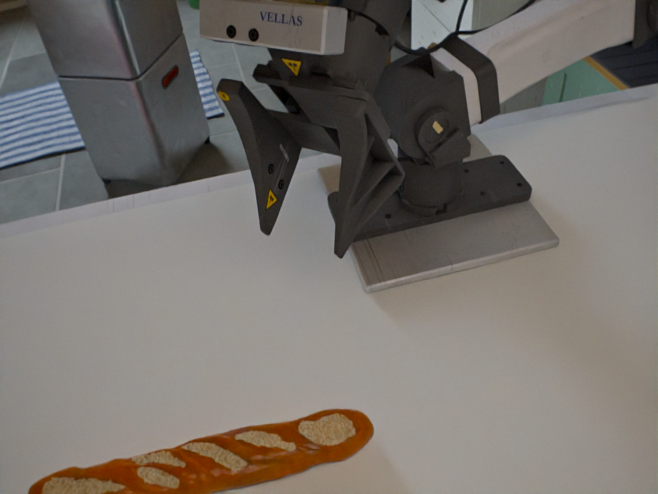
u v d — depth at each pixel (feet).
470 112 1.686
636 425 1.411
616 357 1.554
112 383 1.619
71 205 6.670
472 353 1.600
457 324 1.673
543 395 1.494
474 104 1.673
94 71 5.707
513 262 1.825
